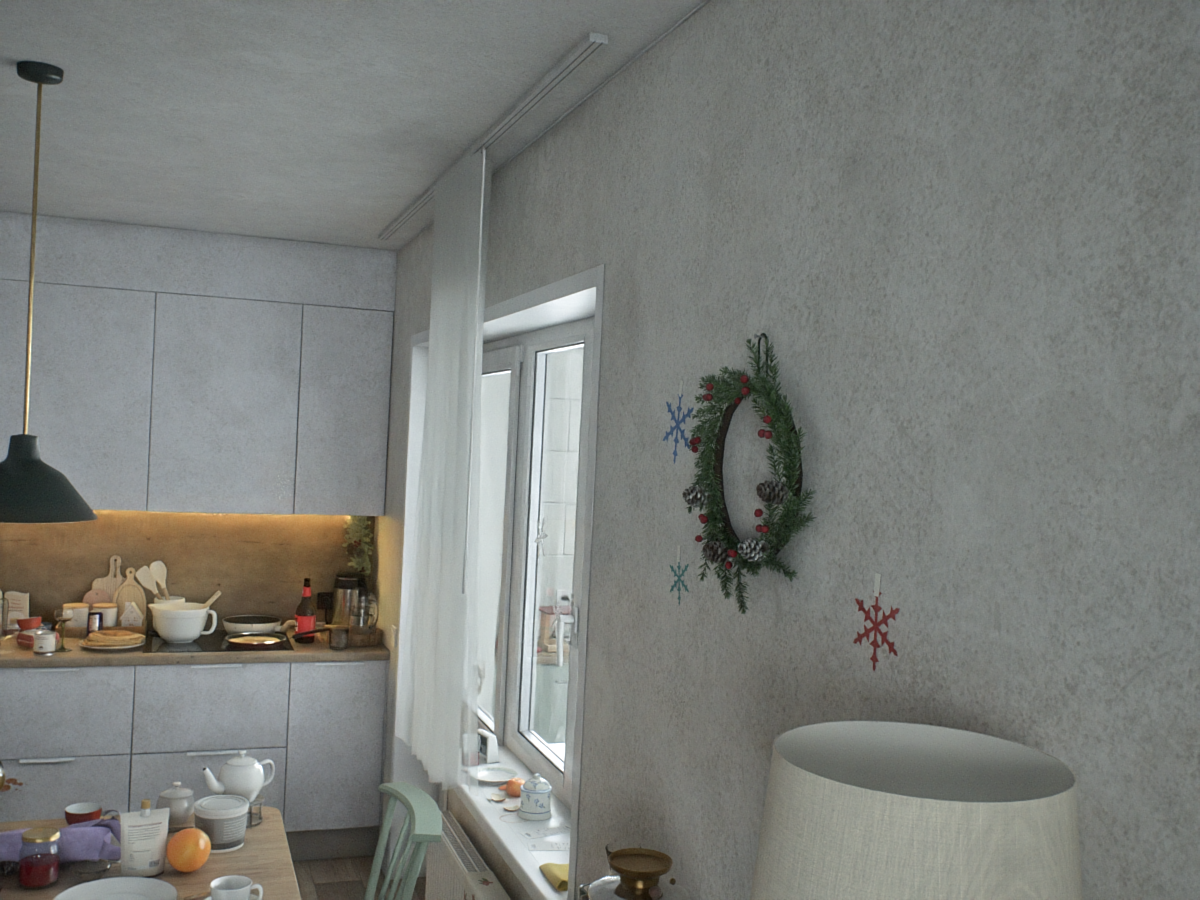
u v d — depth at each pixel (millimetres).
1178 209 1072
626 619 2351
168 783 4666
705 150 2080
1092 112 1181
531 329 3737
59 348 4740
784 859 1023
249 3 2221
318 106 2915
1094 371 1164
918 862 944
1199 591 1033
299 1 2198
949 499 1375
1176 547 1059
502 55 2456
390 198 4034
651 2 2120
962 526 1350
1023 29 1286
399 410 4976
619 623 2388
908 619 1443
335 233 4820
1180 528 1055
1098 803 1135
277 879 2789
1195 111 1059
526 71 2556
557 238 2908
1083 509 1170
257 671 4773
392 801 3204
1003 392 1292
